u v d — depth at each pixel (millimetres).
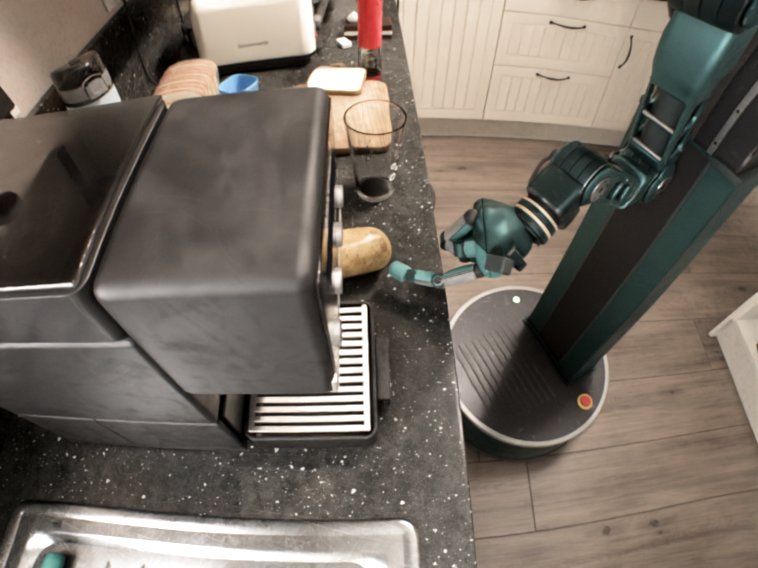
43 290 192
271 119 262
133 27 748
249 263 201
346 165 728
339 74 838
